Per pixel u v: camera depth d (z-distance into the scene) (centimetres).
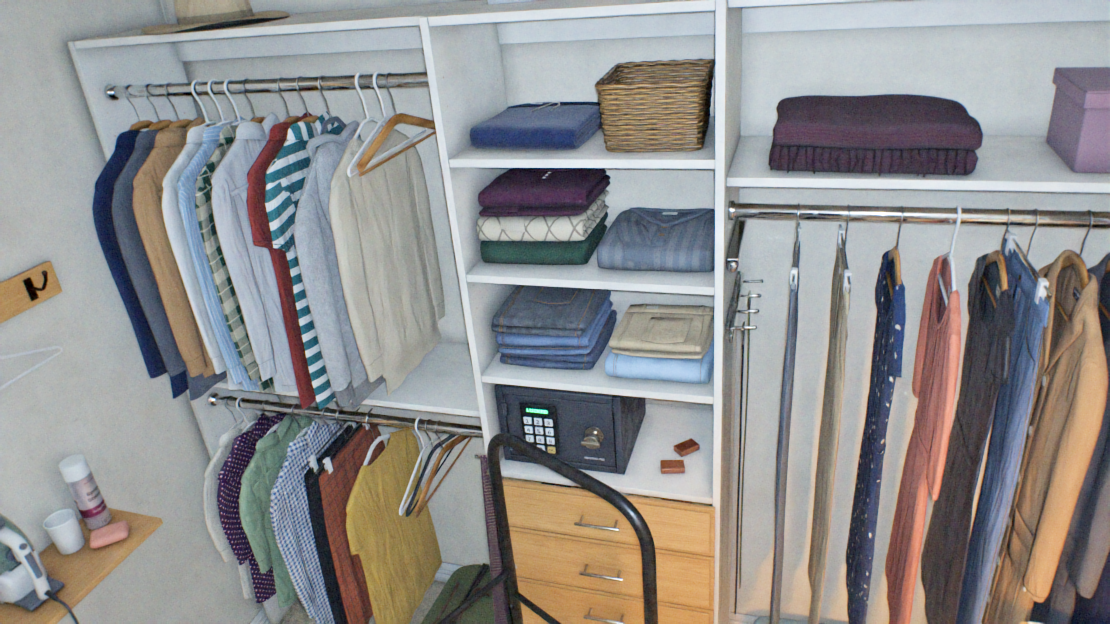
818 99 168.2
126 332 217.4
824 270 199.5
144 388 224.7
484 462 218.7
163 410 232.1
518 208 178.9
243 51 218.1
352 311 181.2
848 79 177.3
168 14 223.2
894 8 165.5
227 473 237.8
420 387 220.7
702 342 185.5
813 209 161.4
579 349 190.0
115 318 213.5
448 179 172.8
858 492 196.0
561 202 176.7
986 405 155.7
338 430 241.1
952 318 149.0
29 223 187.2
